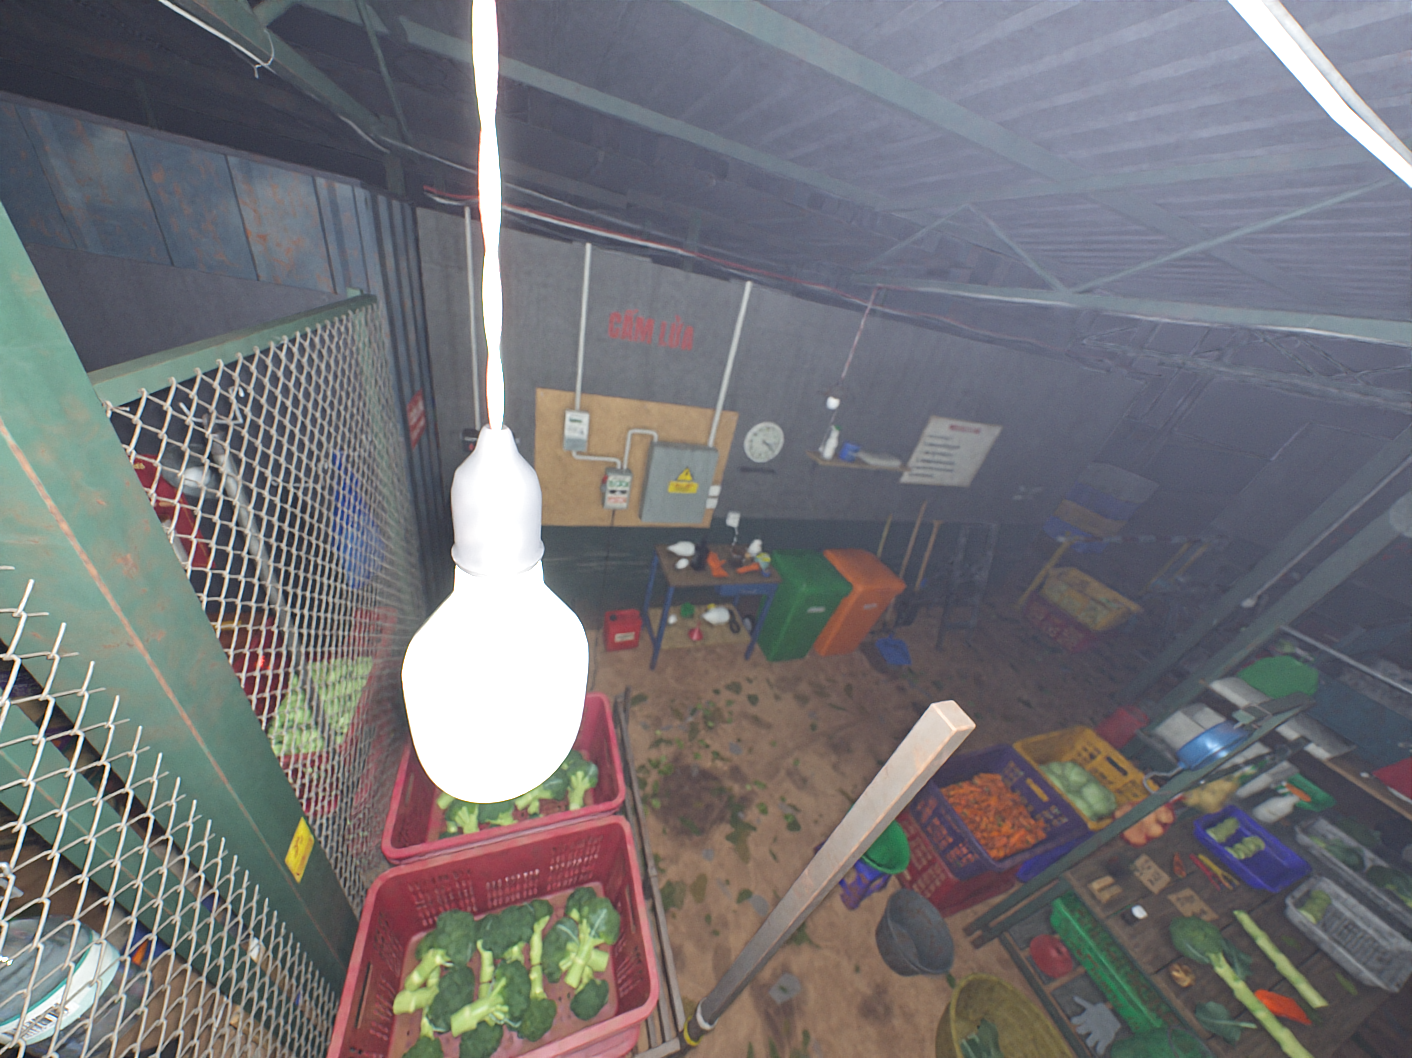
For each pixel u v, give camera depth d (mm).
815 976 1909
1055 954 1856
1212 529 5909
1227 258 2001
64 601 436
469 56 1719
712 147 2105
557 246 2009
